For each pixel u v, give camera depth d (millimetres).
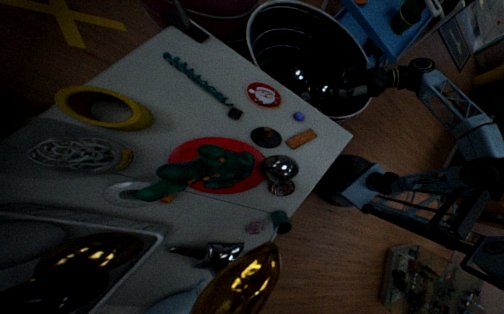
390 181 816
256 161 499
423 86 455
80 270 292
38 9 642
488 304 2396
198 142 422
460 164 2226
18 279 319
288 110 539
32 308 271
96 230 361
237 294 150
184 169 221
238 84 459
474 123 392
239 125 474
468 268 422
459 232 556
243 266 163
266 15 601
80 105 317
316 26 729
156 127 388
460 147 437
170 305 397
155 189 220
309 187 618
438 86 460
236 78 455
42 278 270
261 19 597
